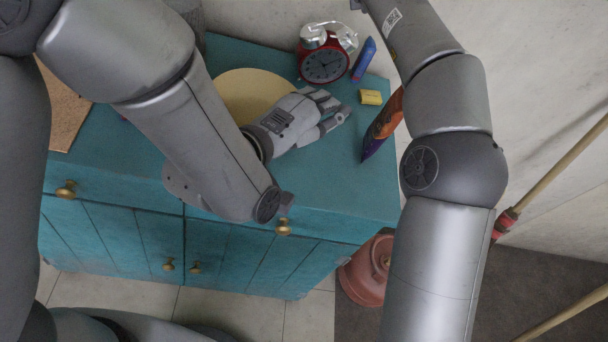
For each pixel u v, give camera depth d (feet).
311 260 3.160
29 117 0.677
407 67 1.204
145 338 1.778
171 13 0.768
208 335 4.088
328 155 2.492
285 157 2.387
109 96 0.724
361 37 2.873
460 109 1.059
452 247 1.011
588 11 2.576
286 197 1.508
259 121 1.686
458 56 1.103
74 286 4.119
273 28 2.855
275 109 1.725
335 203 2.305
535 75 3.080
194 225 2.676
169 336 1.810
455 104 1.064
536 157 4.032
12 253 0.848
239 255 3.168
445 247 1.014
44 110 0.715
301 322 4.577
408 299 1.054
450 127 1.052
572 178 4.332
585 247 5.981
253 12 2.748
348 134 2.643
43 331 1.189
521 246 6.111
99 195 2.361
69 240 3.119
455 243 1.010
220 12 2.766
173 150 0.934
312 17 2.753
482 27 2.733
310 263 3.228
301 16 2.751
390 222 2.344
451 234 1.011
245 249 3.033
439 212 1.020
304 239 2.769
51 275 4.114
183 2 2.199
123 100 0.742
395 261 1.119
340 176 2.426
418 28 1.221
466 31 2.770
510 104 3.381
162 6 0.749
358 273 4.374
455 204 1.008
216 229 2.713
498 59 2.967
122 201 2.414
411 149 1.096
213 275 3.734
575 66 2.977
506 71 3.064
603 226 5.316
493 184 1.003
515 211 4.006
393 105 2.142
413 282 1.049
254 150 1.522
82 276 4.192
